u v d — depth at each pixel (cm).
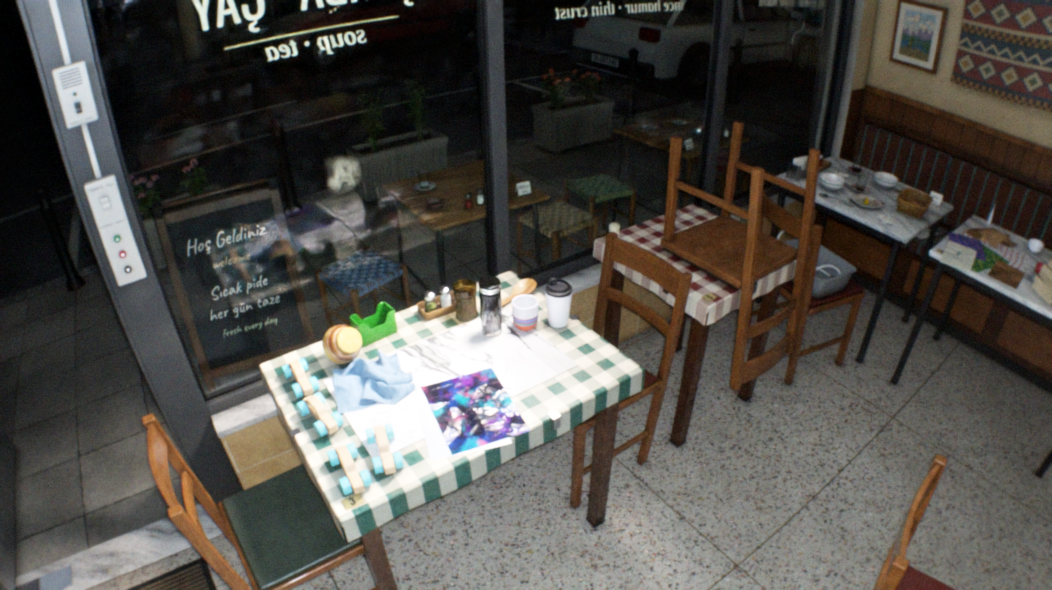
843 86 335.0
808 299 248.5
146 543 205.4
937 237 293.3
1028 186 268.6
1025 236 273.1
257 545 158.8
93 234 147.7
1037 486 208.7
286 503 172.1
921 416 253.0
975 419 247.1
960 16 270.3
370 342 188.4
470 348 185.9
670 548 207.7
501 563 205.5
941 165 307.4
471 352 184.3
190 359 185.1
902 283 319.3
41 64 120.2
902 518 207.0
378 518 139.4
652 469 239.7
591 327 289.8
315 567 155.7
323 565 156.4
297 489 176.8
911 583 138.0
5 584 173.2
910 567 142.3
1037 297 200.7
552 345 186.2
